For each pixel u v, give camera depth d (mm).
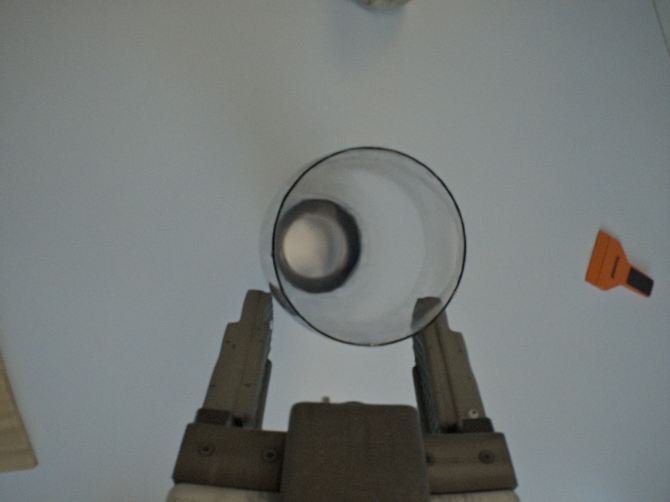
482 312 411
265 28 377
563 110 426
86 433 353
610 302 438
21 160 343
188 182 368
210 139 371
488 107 412
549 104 423
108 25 354
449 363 156
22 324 344
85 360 354
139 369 362
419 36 400
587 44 434
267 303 185
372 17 393
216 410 132
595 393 436
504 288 415
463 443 116
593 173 433
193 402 370
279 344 381
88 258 355
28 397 344
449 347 163
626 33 446
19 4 338
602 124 436
